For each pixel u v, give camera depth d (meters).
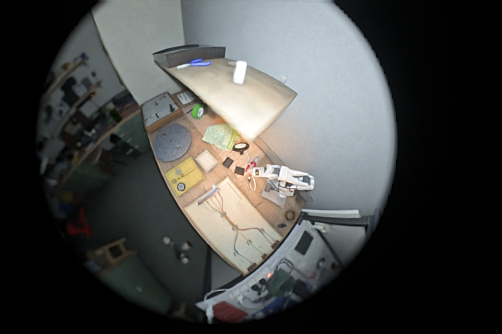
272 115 0.152
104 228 0.513
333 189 0.211
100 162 0.885
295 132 0.332
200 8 0.220
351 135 0.115
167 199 1.024
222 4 0.160
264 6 0.098
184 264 0.555
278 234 0.297
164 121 0.619
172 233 0.790
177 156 0.514
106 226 0.551
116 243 0.392
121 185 0.998
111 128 0.625
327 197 0.246
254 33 0.207
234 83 0.206
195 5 0.212
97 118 0.590
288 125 0.349
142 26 0.242
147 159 1.285
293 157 0.398
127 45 0.281
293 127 0.331
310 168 0.320
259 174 0.365
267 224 0.336
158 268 0.439
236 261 0.233
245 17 0.171
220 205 0.396
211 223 0.348
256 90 0.196
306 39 0.103
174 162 0.515
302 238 0.250
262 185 0.465
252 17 0.157
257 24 0.171
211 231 0.326
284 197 0.398
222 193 0.428
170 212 0.938
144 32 0.287
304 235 0.258
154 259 0.515
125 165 1.181
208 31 0.331
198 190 0.445
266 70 0.290
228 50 0.352
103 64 0.424
